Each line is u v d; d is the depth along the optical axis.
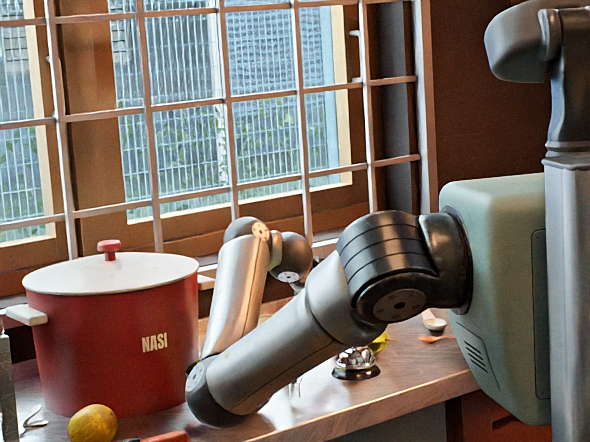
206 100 2.302
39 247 2.241
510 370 1.396
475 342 1.455
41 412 1.941
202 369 1.647
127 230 2.350
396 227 1.428
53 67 2.093
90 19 2.138
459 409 2.058
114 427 1.723
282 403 1.907
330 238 2.537
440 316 2.367
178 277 1.895
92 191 2.282
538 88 2.879
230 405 1.617
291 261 1.870
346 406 1.872
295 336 1.505
